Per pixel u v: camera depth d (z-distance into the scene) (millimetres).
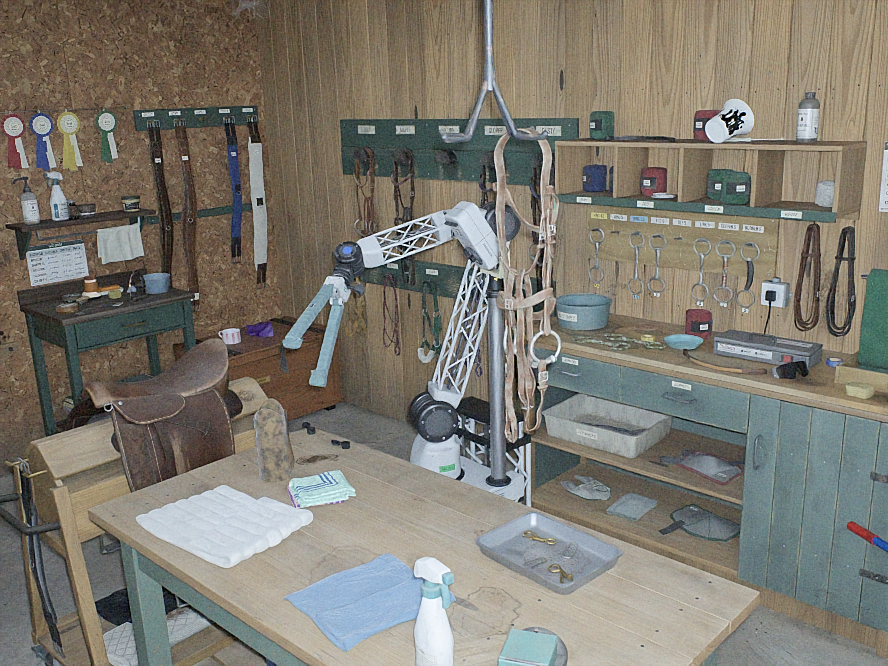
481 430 4538
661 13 3346
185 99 4814
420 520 2147
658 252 3544
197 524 2141
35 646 2765
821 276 3152
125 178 4635
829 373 2937
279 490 2337
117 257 4483
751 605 1771
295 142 5062
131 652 2625
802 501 2865
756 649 2876
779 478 2903
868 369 2850
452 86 4148
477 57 4007
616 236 3686
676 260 3517
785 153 3142
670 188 3485
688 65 3318
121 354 4785
